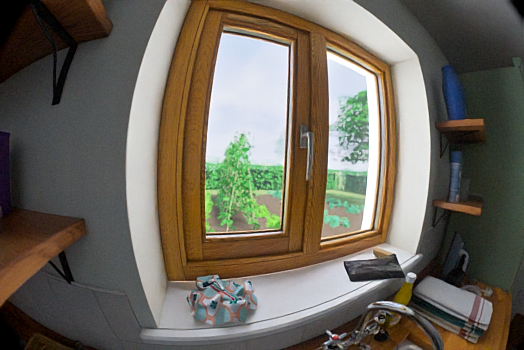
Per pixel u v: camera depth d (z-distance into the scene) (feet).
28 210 0.344
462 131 1.421
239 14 1.274
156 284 0.943
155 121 1.042
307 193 1.689
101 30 0.407
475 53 1.469
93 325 0.524
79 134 0.527
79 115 0.512
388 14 1.278
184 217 1.331
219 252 1.460
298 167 1.652
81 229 0.526
